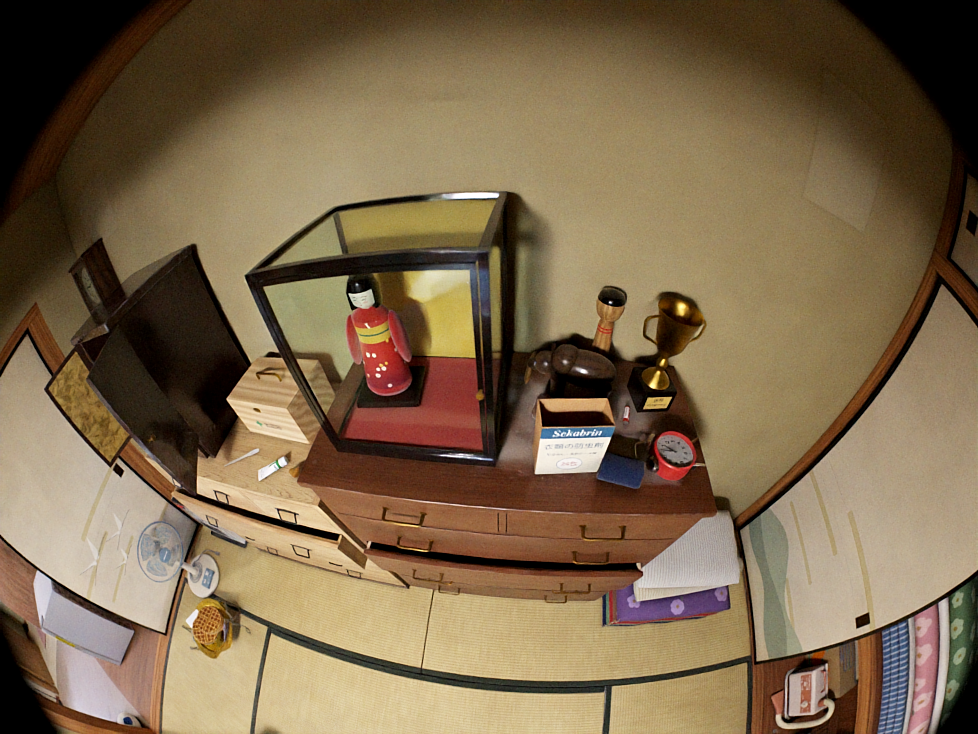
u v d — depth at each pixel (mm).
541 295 801
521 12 294
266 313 433
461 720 1152
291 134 480
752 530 1543
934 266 300
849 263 510
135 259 654
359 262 369
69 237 423
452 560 1046
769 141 383
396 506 720
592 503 642
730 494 1491
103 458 651
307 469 694
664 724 1052
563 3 267
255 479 842
